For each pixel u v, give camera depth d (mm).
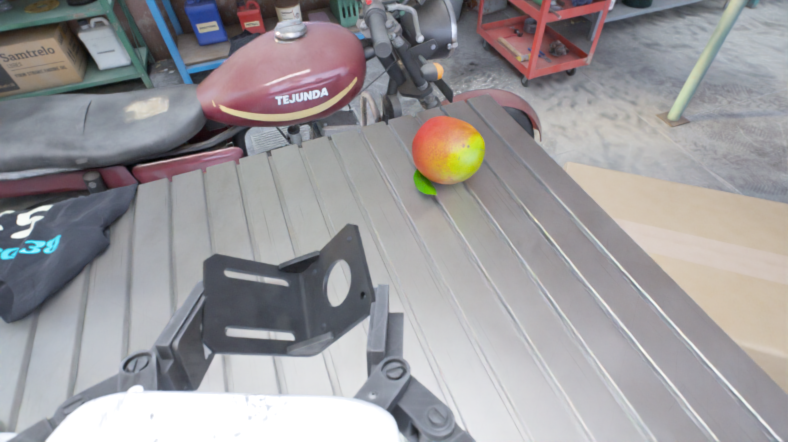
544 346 507
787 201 1845
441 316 539
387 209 667
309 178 723
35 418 475
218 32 2627
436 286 569
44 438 135
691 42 2801
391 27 1025
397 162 740
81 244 608
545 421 452
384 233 634
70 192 1086
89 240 614
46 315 563
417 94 1190
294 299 210
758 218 1123
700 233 1097
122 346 529
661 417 450
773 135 2141
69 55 2460
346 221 653
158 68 2850
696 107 2324
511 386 477
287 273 217
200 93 1055
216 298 182
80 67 2558
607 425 447
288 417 117
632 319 526
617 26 2995
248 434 113
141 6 2657
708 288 989
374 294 177
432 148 625
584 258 590
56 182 998
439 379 498
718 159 2039
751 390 465
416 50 1097
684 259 1045
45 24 2451
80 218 644
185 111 1029
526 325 526
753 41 2777
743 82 2466
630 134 2196
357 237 194
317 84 1017
